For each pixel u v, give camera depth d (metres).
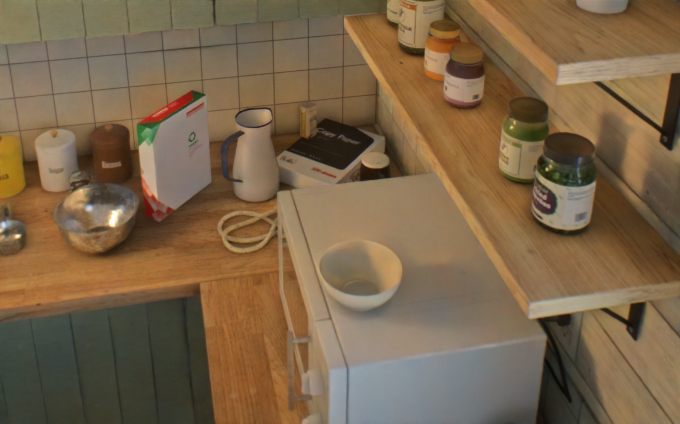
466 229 1.610
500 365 1.350
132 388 2.035
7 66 2.276
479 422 1.391
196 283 1.904
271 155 2.175
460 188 1.231
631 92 1.171
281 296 1.814
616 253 1.086
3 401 1.978
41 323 1.915
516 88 1.528
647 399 1.196
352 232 1.607
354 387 1.309
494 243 1.110
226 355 1.693
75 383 1.998
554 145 1.111
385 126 2.473
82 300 1.864
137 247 2.023
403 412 1.350
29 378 1.967
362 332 1.360
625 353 1.246
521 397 1.387
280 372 1.648
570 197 1.096
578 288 1.025
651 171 1.140
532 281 1.039
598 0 1.008
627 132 1.192
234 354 1.695
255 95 2.449
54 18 1.920
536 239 1.116
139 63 2.344
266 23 2.369
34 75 2.300
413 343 1.336
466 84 1.435
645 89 1.137
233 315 1.799
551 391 1.491
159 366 2.025
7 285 1.903
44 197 2.228
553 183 1.100
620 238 1.115
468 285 1.461
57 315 1.915
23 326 1.909
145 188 2.104
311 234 1.604
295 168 2.246
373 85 2.510
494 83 1.548
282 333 1.747
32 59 2.281
